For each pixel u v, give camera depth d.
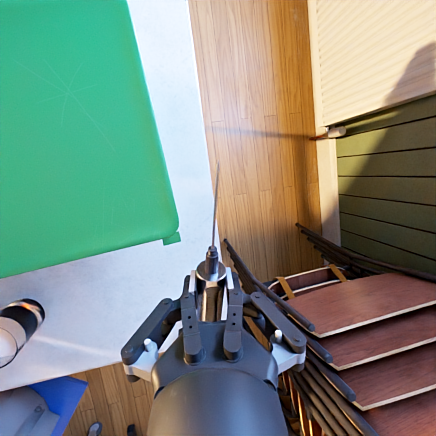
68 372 0.495
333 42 0.970
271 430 0.100
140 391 1.328
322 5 1.005
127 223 0.302
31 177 0.277
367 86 0.843
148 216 0.306
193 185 0.486
